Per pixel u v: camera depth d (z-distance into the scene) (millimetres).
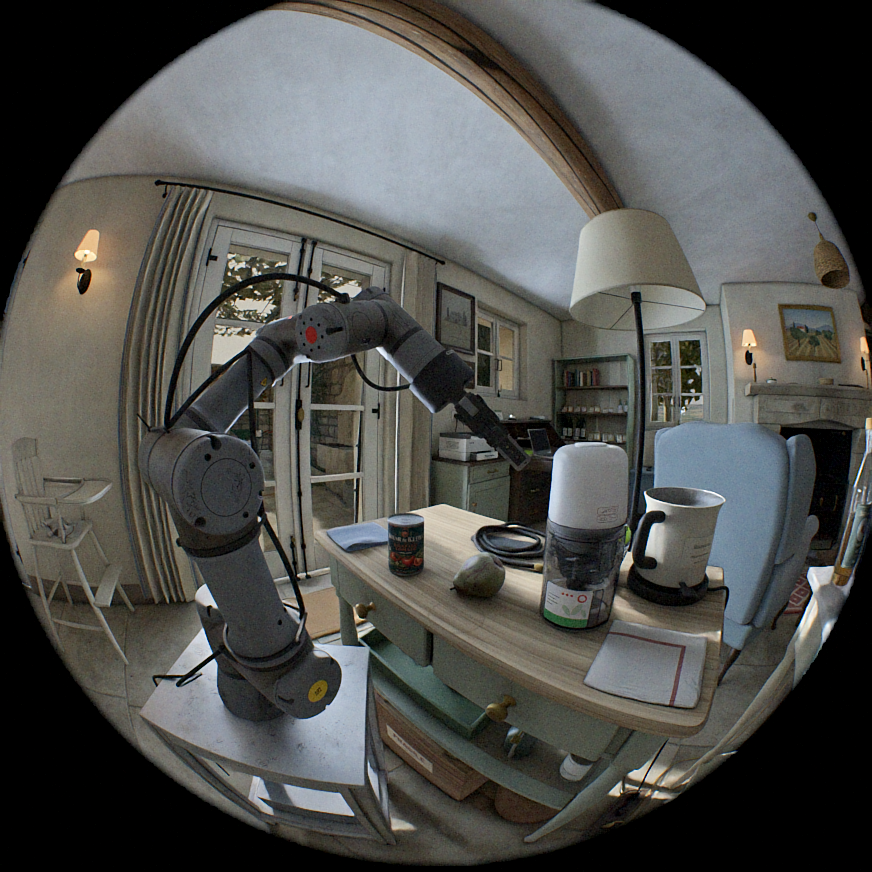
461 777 405
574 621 334
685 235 1546
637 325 791
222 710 249
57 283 607
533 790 261
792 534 514
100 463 927
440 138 1133
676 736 123
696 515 345
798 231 781
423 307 2211
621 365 3450
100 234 756
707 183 962
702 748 293
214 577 192
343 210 1747
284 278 227
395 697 549
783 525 533
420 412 2221
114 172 646
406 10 305
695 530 346
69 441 787
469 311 2701
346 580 609
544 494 2767
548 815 263
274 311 3378
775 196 682
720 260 1673
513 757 360
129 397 983
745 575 640
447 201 1687
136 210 887
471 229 2016
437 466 2372
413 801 403
